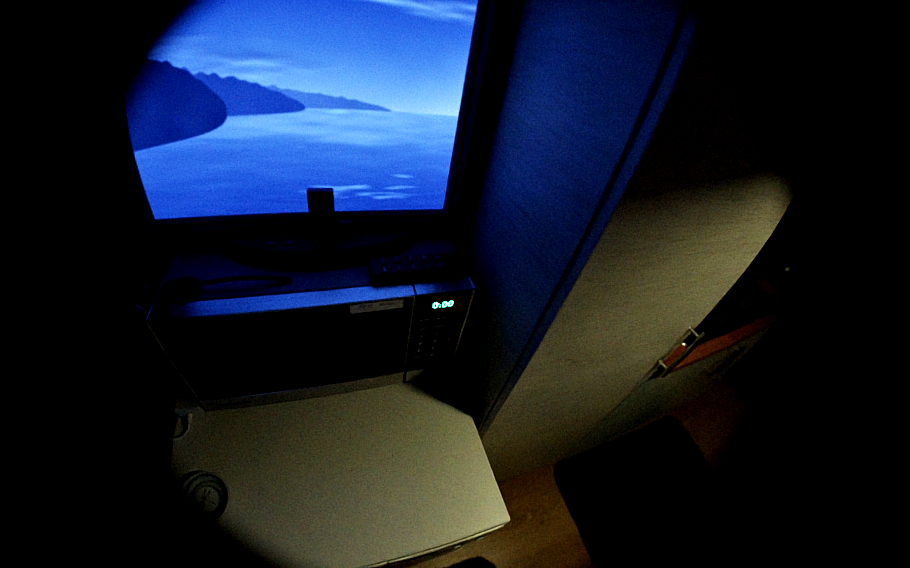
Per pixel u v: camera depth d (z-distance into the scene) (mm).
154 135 393
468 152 559
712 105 270
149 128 384
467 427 637
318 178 515
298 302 460
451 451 594
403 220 605
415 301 525
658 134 274
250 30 363
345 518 475
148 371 661
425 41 438
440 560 1020
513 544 1091
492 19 436
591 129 338
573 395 688
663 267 439
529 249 469
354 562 425
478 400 686
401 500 513
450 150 556
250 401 565
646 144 280
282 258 503
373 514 488
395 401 657
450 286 539
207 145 429
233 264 496
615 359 623
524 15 428
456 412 659
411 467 560
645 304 499
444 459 580
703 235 420
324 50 407
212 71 375
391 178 555
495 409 618
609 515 1193
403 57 443
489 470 575
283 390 574
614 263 388
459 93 500
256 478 494
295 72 412
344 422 604
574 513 1193
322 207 514
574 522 1172
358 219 577
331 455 552
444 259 567
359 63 431
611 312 475
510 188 507
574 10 336
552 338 467
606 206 333
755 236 492
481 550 1064
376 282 516
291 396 592
